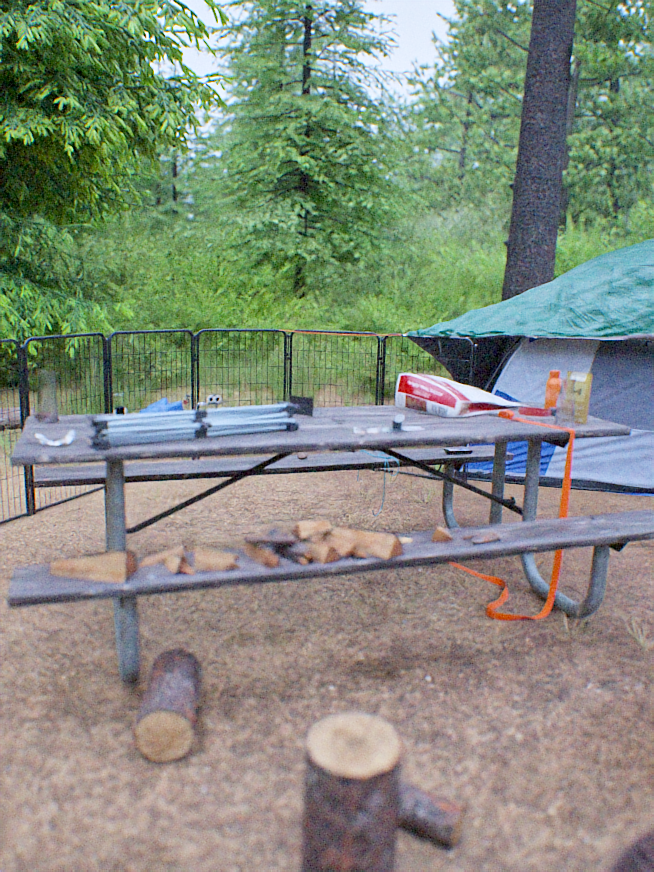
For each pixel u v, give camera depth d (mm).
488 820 1787
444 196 19738
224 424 2597
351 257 10718
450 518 3928
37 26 5431
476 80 15819
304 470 3544
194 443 2517
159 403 3019
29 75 6183
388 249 9979
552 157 8913
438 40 37039
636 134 15817
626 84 23285
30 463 2289
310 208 9867
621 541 2652
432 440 2745
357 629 2804
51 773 1907
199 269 9536
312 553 2327
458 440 2783
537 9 8757
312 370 8049
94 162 6440
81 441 2497
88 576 2119
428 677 2462
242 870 1606
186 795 1849
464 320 4874
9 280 6948
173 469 3399
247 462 3574
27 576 2119
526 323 4801
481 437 2813
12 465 2272
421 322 10436
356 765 1446
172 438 2543
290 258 10057
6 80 6470
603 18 14016
